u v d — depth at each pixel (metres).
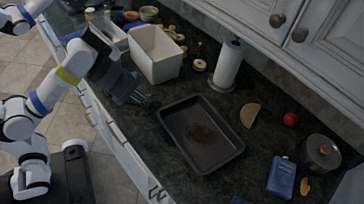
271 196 0.713
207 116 0.907
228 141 0.839
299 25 0.436
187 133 0.842
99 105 1.180
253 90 1.044
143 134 0.824
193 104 0.939
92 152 1.699
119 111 0.880
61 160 1.451
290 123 0.878
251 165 0.785
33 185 1.149
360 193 0.816
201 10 0.629
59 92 0.563
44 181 1.195
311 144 0.767
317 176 0.759
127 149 1.096
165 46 1.052
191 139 0.828
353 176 0.814
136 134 0.820
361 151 0.736
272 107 0.985
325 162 0.721
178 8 1.224
